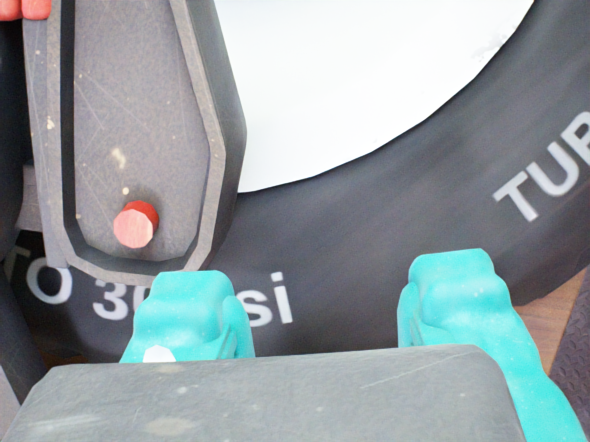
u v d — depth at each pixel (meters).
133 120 0.160
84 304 0.214
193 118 0.159
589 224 0.199
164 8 0.150
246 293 0.207
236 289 0.209
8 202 0.169
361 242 0.201
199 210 0.167
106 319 0.216
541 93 0.182
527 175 0.190
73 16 0.151
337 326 0.212
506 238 0.197
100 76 0.157
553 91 0.182
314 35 0.220
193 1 0.147
